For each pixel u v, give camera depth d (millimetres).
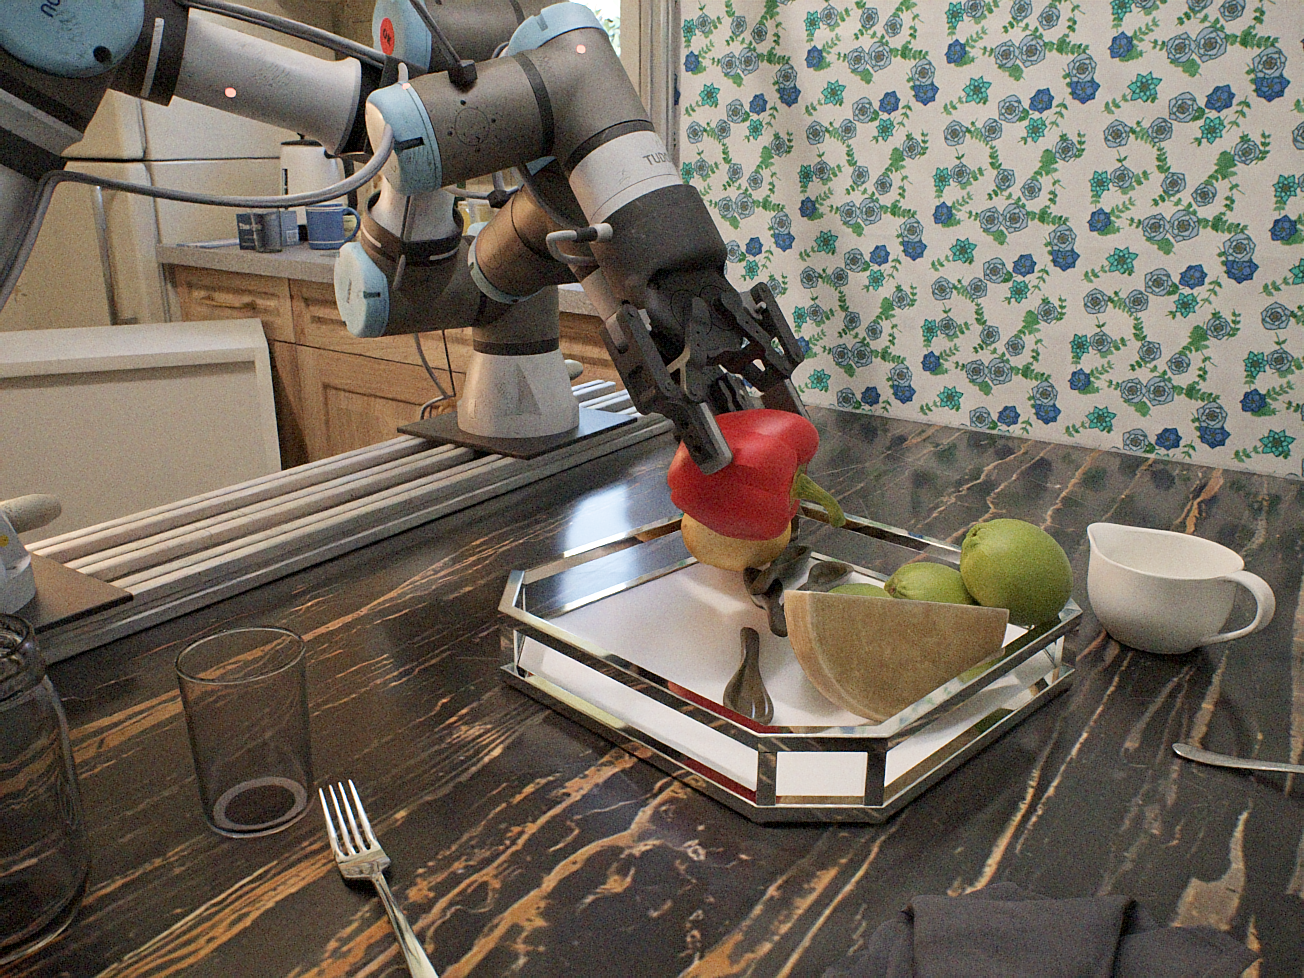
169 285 2549
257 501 973
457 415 1198
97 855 531
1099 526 790
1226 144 1064
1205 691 687
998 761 611
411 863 525
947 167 1223
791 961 464
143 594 762
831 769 585
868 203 1285
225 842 541
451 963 462
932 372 1293
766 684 674
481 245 821
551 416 1119
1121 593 724
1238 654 735
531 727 645
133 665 719
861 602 604
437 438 1119
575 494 1055
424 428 1146
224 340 2113
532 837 545
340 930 481
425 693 683
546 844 539
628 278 653
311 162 2523
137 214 2457
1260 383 1099
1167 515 1000
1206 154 1076
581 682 676
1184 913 492
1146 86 1090
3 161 546
